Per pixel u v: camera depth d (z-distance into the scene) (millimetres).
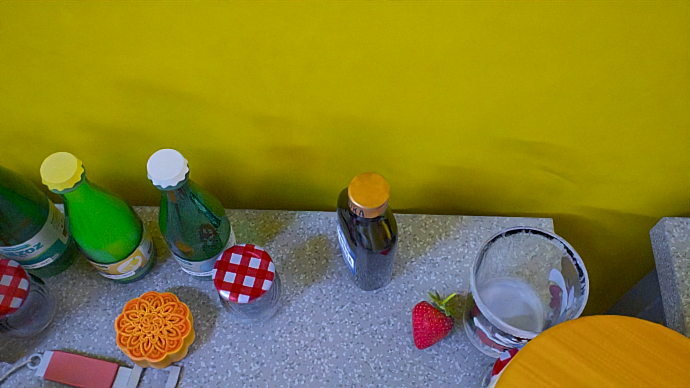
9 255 561
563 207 666
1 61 488
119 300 603
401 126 546
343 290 607
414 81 493
